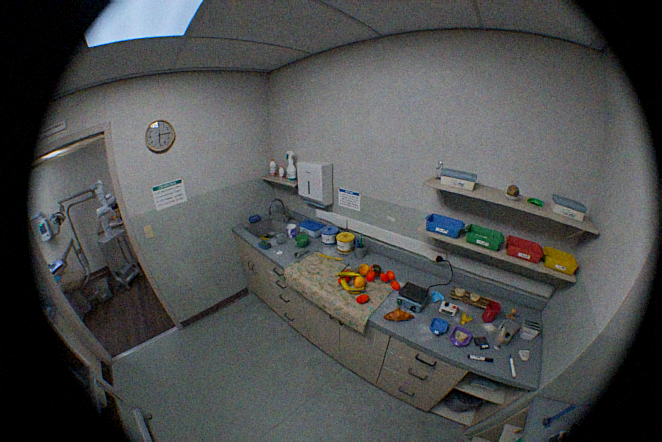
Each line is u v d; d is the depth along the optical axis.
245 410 1.050
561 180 0.690
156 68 0.899
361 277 1.226
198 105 1.390
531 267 0.731
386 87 1.153
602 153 0.483
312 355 1.624
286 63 1.550
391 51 1.035
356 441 0.901
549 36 0.444
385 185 1.399
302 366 1.511
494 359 0.690
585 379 0.289
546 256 0.707
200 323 1.785
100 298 1.525
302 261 1.497
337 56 1.270
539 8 0.307
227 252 2.002
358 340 1.178
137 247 1.230
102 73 0.539
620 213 0.336
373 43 1.078
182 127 1.347
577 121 0.539
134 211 1.180
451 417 0.914
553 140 0.665
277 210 2.344
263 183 2.162
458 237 1.005
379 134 1.302
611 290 0.303
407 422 1.011
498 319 0.908
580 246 0.641
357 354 1.251
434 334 0.897
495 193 0.861
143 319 1.600
